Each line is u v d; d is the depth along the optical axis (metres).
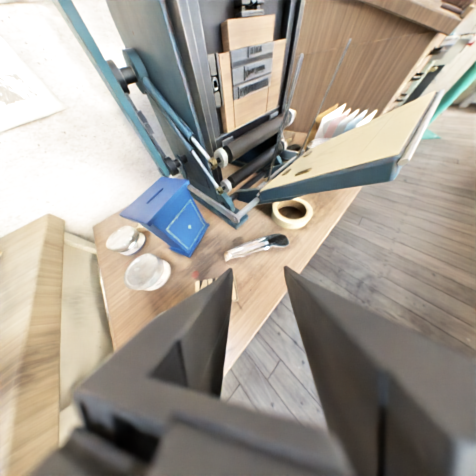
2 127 0.247
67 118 0.296
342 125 0.370
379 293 0.775
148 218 0.174
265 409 0.593
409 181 1.246
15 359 0.144
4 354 0.149
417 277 0.787
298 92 0.532
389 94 0.383
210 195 0.357
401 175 1.310
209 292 0.061
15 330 0.165
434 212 1.015
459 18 0.256
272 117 0.275
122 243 0.296
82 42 0.129
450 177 1.190
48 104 0.267
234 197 0.335
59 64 0.253
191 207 0.257
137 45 0.170
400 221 1.021
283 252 0.268
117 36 0.279
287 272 0.079
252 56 0.178
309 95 0.514
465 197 1.044
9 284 0.215
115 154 0.390
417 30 0.297
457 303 0.685
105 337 0.269
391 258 0.876
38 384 0.141
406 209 1.074
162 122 0.271
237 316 0.216
